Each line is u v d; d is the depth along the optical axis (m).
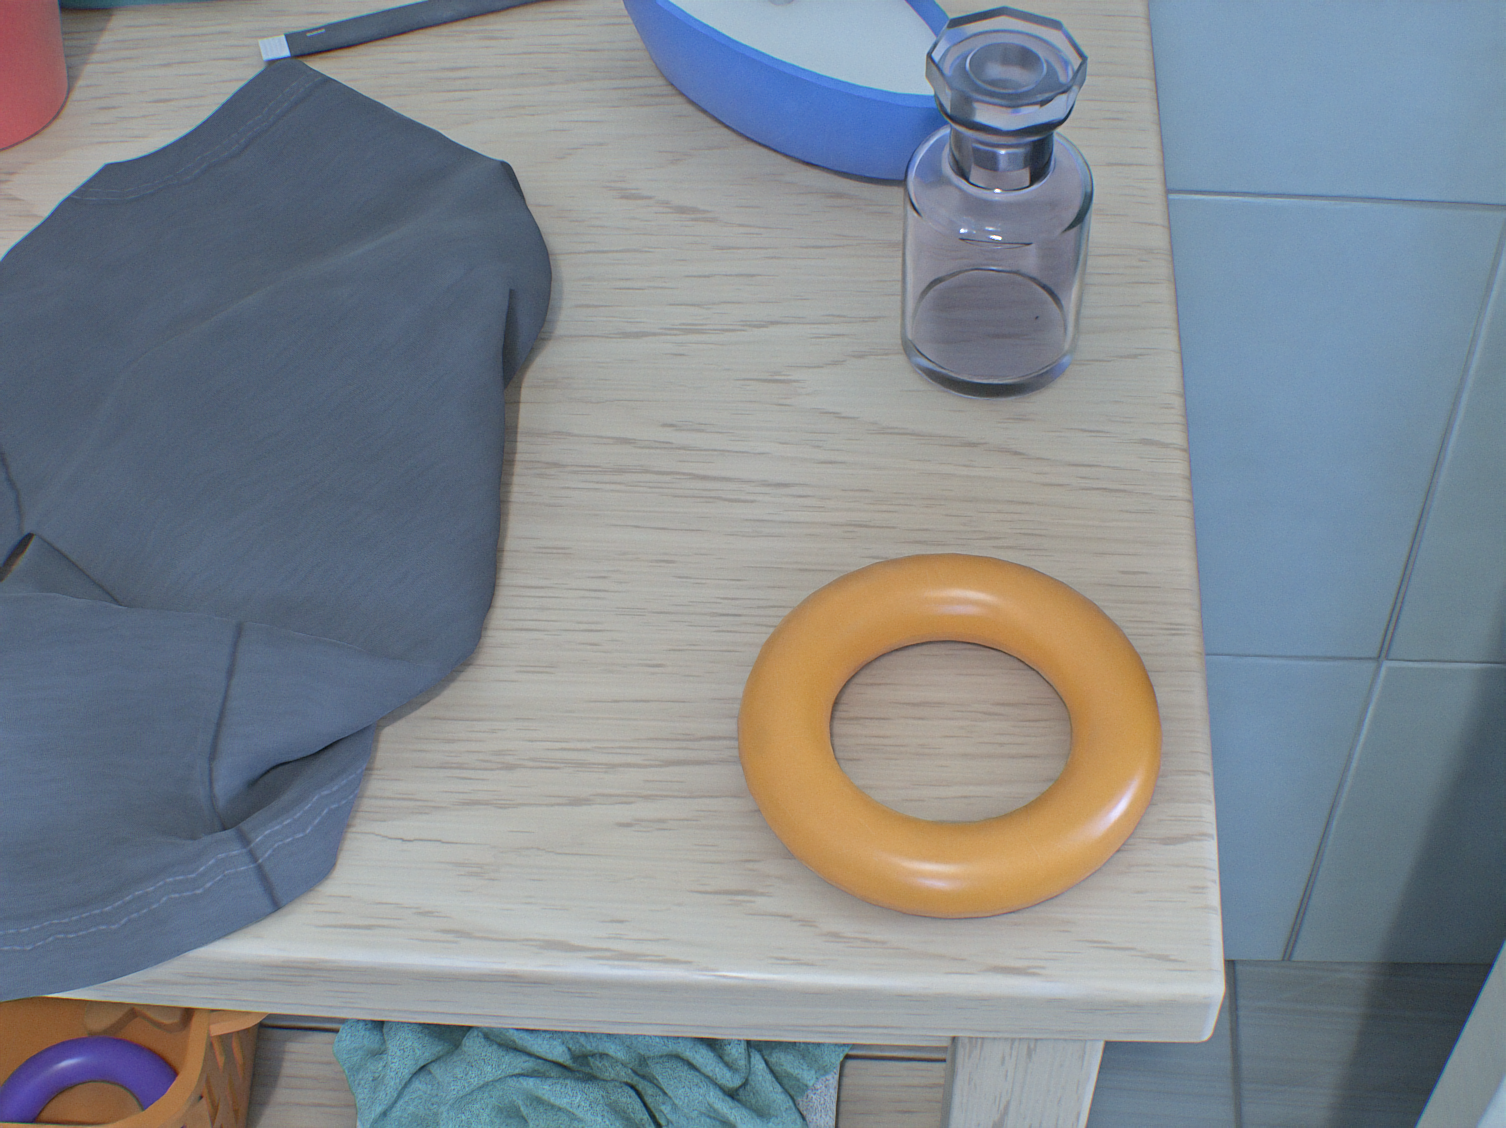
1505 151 0.888
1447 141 0.887
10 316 0.676
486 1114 1.003
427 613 0.589
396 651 0.582
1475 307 0.955
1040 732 0.577
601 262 0.684
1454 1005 1.362
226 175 0.707
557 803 0.568
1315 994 1.371
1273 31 0.852
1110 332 0.660
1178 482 0.625
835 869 0.538
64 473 0.626
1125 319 0.663
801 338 0.662
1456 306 0.955
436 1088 1.018
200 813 0.560
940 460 0.632
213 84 0.743
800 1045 1.064
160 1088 1.076
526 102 0.730
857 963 0.538
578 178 0.707
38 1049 1.113
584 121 0.723
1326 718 1.188
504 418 0.623
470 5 0.753
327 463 0.606
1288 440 1.027
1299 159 0.900
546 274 0.651
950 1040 0.619
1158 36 0.859
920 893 0.531
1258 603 1.119
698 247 0.686
